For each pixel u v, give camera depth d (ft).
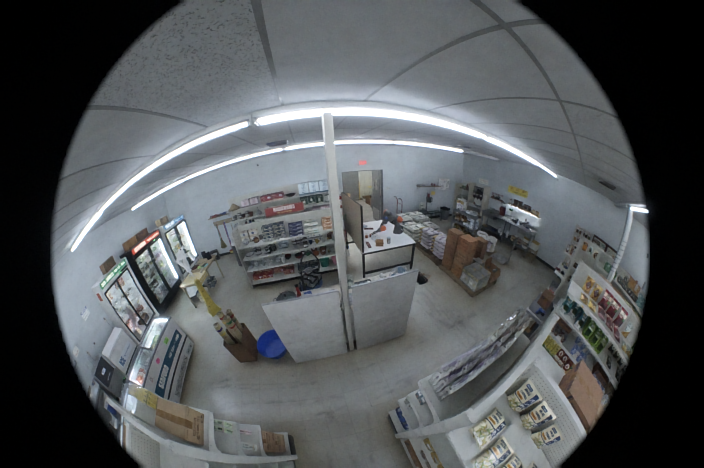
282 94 2.341
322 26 0.689
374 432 4.294
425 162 19.519
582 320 1.842
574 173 3.562
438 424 1.589
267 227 11.540
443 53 0.983
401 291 6.697
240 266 15.673
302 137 8.108
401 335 8.513
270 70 1.376
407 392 5.717
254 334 8.809
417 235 16.666
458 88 1.874
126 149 0.895
